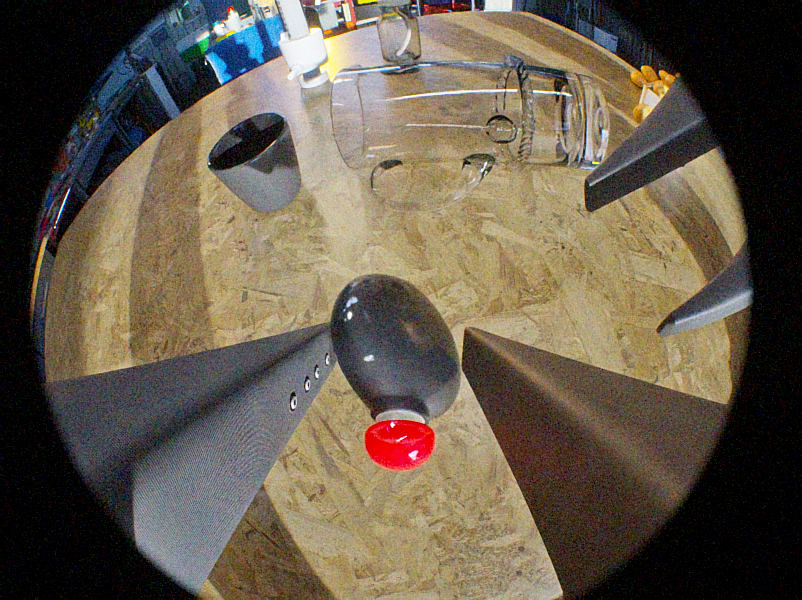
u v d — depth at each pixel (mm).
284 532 173
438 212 273
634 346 196
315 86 421
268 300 258
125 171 461
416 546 161
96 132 979
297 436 207
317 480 191
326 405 215
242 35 654
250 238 292
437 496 177
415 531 167
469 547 156
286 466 197
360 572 154
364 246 268
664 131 69
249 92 465
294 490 188
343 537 169
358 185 301
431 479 183
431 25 525
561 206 261
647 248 229
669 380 175
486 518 164
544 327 217
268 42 738
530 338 215
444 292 240
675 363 179
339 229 280
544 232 251
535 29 510
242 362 53
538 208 262
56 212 628
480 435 192
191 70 2726
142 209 366
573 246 241
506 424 60
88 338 279
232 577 147
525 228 255
